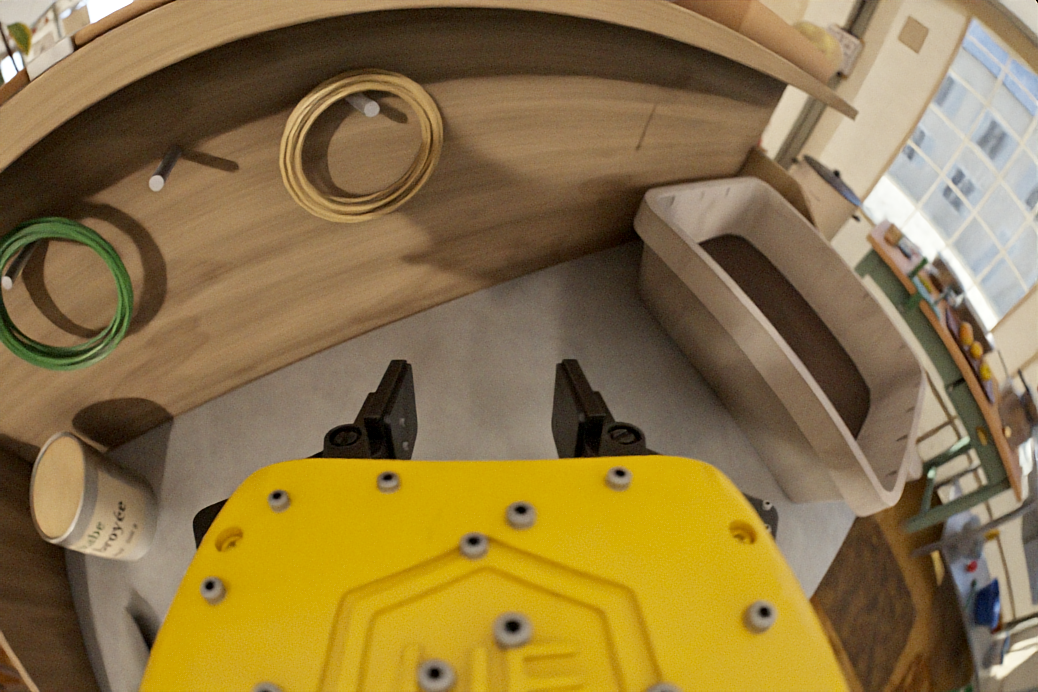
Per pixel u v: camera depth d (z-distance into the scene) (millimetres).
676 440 355
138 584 192
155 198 149
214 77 123
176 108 121
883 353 367
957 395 788
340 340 358
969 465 1049
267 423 303
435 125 196
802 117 1456
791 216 440
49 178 85
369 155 224
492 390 357
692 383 396
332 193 231
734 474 343
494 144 271
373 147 220
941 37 478
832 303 423
